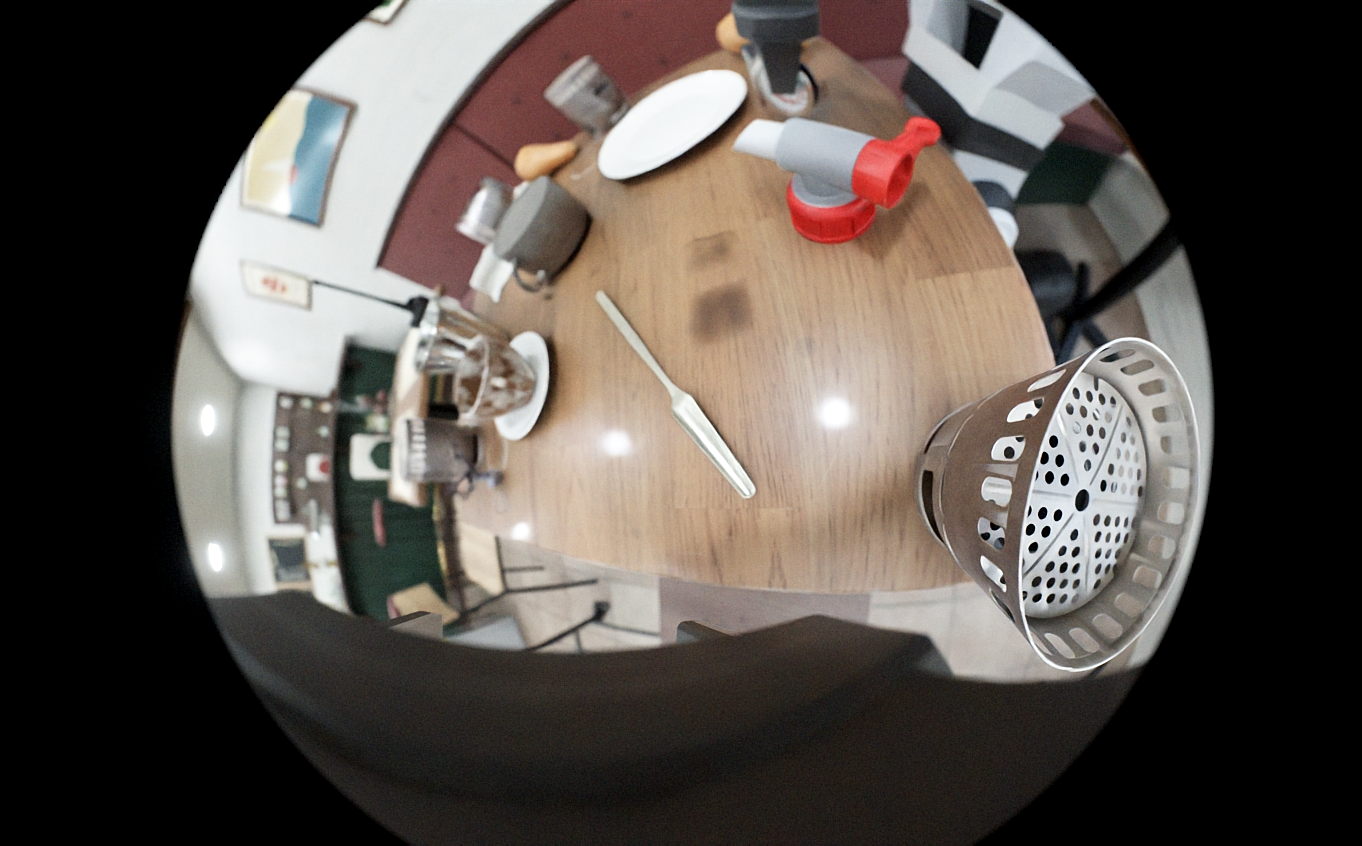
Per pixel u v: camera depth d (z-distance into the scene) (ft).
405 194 2.085
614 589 3.782
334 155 1.037
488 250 1.170
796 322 0.555
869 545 0.447
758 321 0.595
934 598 1.978
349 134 0.971
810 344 0.538
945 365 0.412
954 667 1.682
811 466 0.515
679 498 0.643
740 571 0.556
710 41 1.300
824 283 0.532
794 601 1.335
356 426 4.991
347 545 4.153
